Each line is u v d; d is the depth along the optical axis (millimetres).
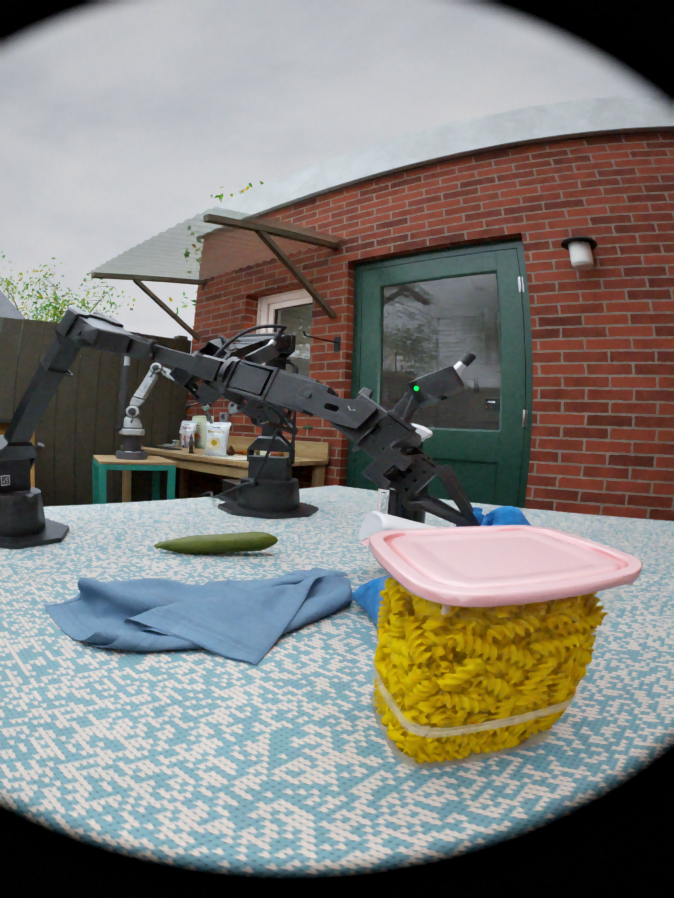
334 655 365
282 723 252
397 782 180
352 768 198
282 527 897
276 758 209
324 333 2776
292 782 184
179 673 316
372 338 2620
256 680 315
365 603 449
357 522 965
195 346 3643
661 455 1526
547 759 177
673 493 1473
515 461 2050
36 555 579
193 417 3389
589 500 1740
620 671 270
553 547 252
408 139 2294
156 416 3489
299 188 2888
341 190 2706
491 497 2133
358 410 455
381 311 2592
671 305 1476
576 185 1710
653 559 575
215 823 140
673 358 1489
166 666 325
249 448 1083
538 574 201
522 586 181
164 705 263
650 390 1568
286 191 2971
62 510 901
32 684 256
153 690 283
